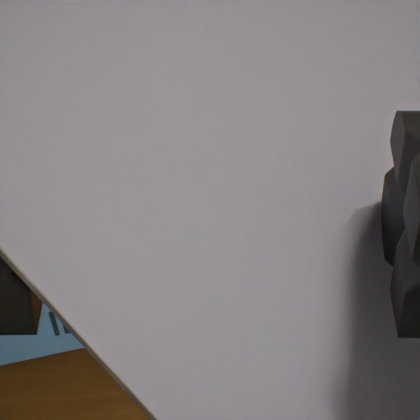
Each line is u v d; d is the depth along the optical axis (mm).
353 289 108
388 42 119
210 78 101
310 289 105
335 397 104
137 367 90
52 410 443
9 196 85
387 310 111
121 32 95
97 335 88
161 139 96
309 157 108
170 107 97
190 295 95
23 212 86
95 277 89
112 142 93
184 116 98
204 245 97
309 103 109
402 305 100
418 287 97
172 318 93
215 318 96
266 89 106
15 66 88
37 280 85
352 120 113
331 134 110
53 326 421
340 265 108
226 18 104
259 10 107
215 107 101
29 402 443
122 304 90
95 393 440
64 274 87
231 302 98
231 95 103
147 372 91
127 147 94
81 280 88
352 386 106
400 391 110
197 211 97
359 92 114
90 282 89
